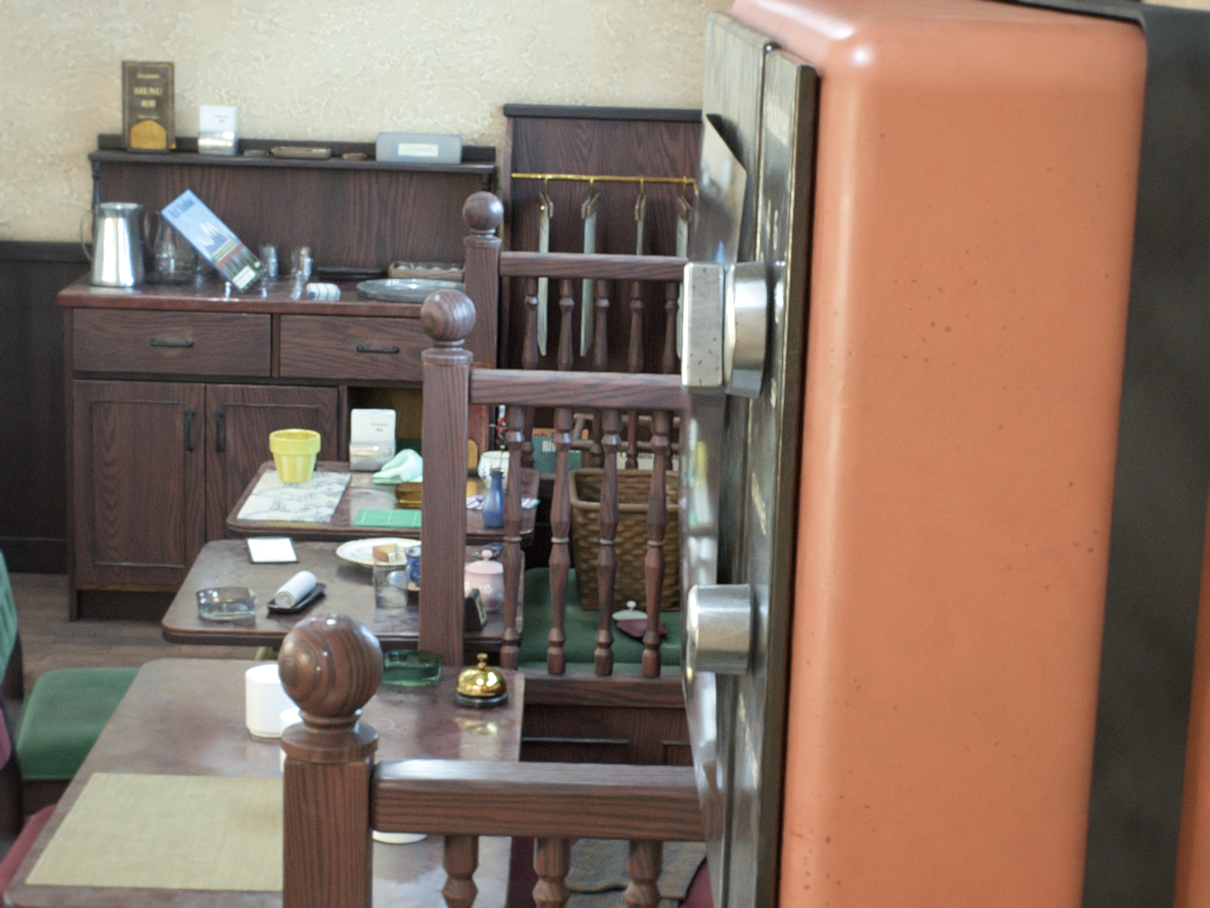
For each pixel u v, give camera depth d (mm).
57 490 6680
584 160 6474
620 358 6586
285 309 6087
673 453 5347
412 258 6529
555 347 6578
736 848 721
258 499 4904
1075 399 619
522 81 6468
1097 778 636
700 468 793
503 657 3913
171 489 6183
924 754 638
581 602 5008
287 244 6518
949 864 645
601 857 3623
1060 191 608
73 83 6458
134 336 6101
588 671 3941
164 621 4037
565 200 6496
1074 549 627
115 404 6136
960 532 626
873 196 608
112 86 6461
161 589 6254
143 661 5961
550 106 6430
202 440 6157
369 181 6486
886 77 603
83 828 3103
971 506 625
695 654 674
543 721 3936
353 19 6431
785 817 652
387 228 6512
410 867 3013
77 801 3197
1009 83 604
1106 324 615
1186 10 623
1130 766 635
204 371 6121
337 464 5258
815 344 622
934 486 623
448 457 3821
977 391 618
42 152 6495
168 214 6126
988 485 623
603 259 5233
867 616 630
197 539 6210
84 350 6108
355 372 6126
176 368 6119
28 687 5730
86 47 6439
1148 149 602
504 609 3905
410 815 1986
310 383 6147
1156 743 634
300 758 1970
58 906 2862
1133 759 635
